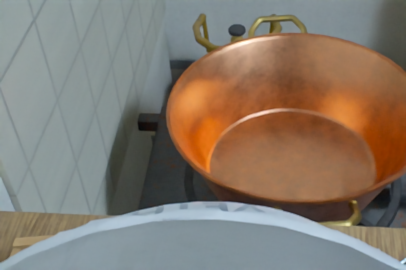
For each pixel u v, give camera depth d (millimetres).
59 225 600
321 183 958
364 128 1019
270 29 1416
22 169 673
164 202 1089
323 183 958
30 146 693
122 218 60
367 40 1556
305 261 50
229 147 1027
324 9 1504
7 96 629
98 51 951
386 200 1011
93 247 54
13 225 603
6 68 624
